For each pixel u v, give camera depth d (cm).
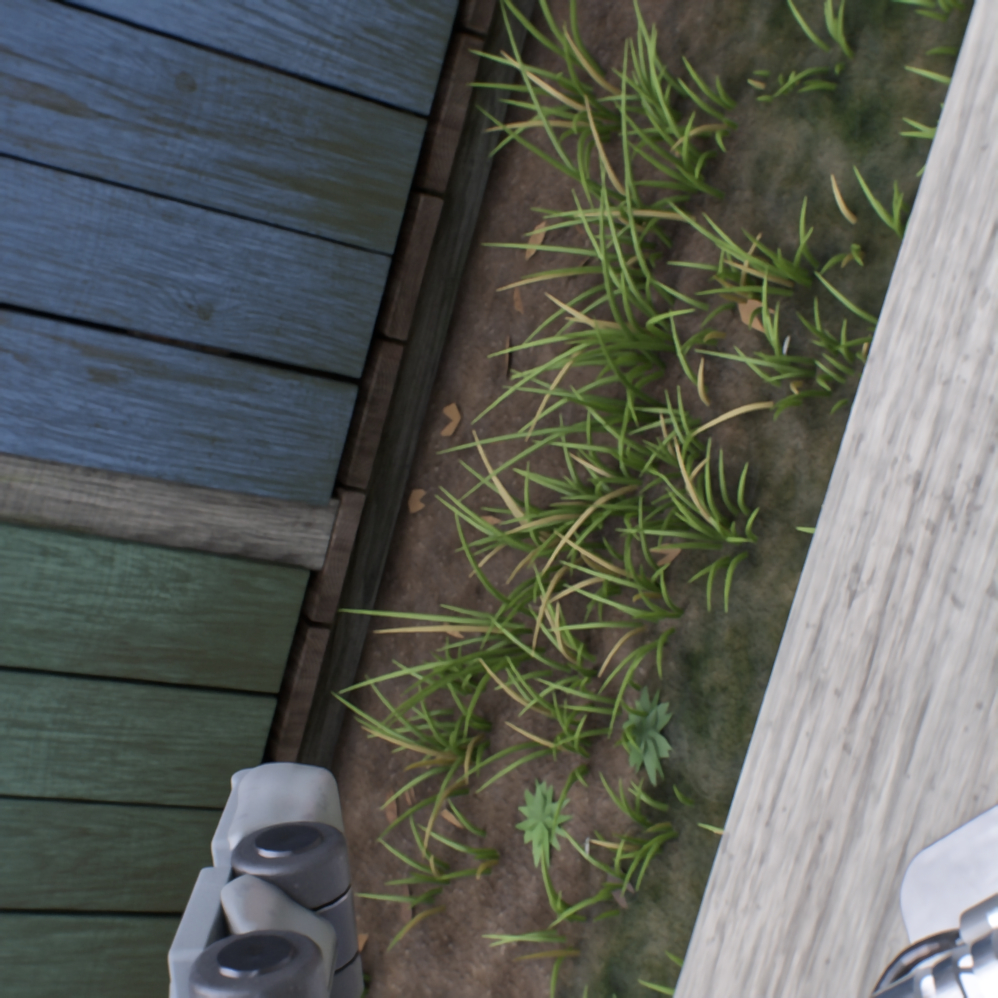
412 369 183.8
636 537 142.9
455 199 181.0
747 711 136.1
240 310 164.4
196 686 173.9
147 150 155.9
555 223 169.9
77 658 165.4
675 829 141.2
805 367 136.3
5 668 163.0
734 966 26.4
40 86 149.8
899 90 132.1
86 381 158.6
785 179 141.8
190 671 171.8
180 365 162.7
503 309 175.7
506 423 171.8
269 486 170.6
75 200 153.9
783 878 25.8
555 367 154.9
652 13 161.5
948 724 23.6
